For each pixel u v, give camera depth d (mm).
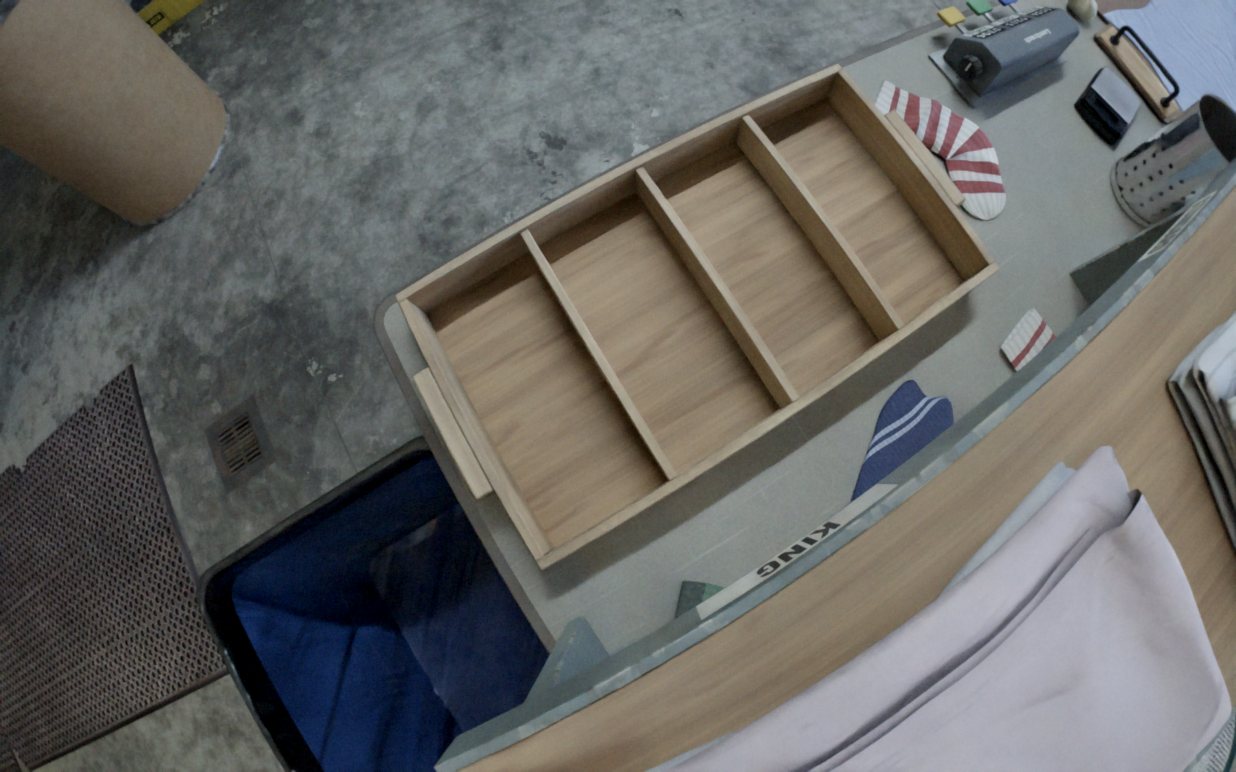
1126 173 575
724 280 523
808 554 212
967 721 167
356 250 1443
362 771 709
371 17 1632
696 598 457
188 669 1173
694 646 203
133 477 1277
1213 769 304
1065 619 176
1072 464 219
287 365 1370
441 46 1597
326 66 1586
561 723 195
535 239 511
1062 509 187
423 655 1058
